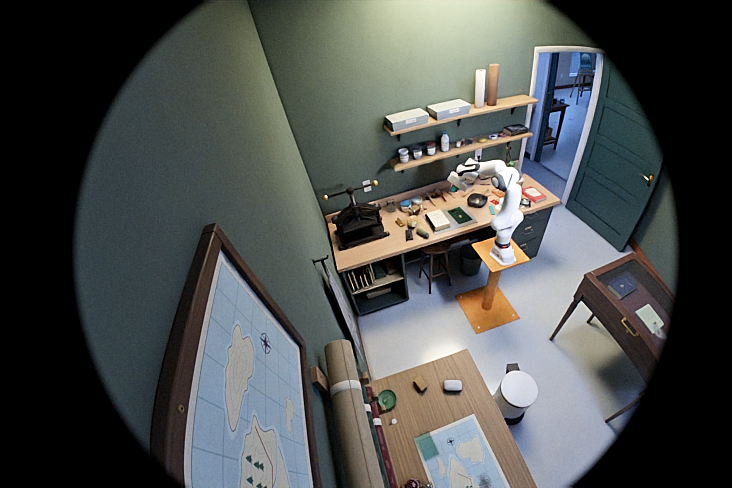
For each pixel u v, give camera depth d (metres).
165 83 0.359
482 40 1.934
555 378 2.117
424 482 1.164
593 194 3.040
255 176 0.745
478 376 1.480
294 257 0.929
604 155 2.710
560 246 3.110
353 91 1.990
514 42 1.986
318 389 0.713
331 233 2.582
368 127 2.209
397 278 2.600
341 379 0.722
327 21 1.634
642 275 1.694
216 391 0.283
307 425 0.509
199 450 0.220
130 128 0.264
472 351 2.437
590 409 1.874
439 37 1.861
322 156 2.273
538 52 2.067
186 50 0.452
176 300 0.284
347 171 2.425
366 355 2.589
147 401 0.196
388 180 2.596
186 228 0.344
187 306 0.279
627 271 1.820
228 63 0.745
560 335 2.369
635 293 1.682
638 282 1.734
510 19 1.850
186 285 0.304
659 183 2.286
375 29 1.737
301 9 1.546
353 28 1.701
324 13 1.596
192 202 0.376
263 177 0.830
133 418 0.172
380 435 0.940
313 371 0.697
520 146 2.714
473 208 2.487
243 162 0.670
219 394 0.286
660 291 1.494
